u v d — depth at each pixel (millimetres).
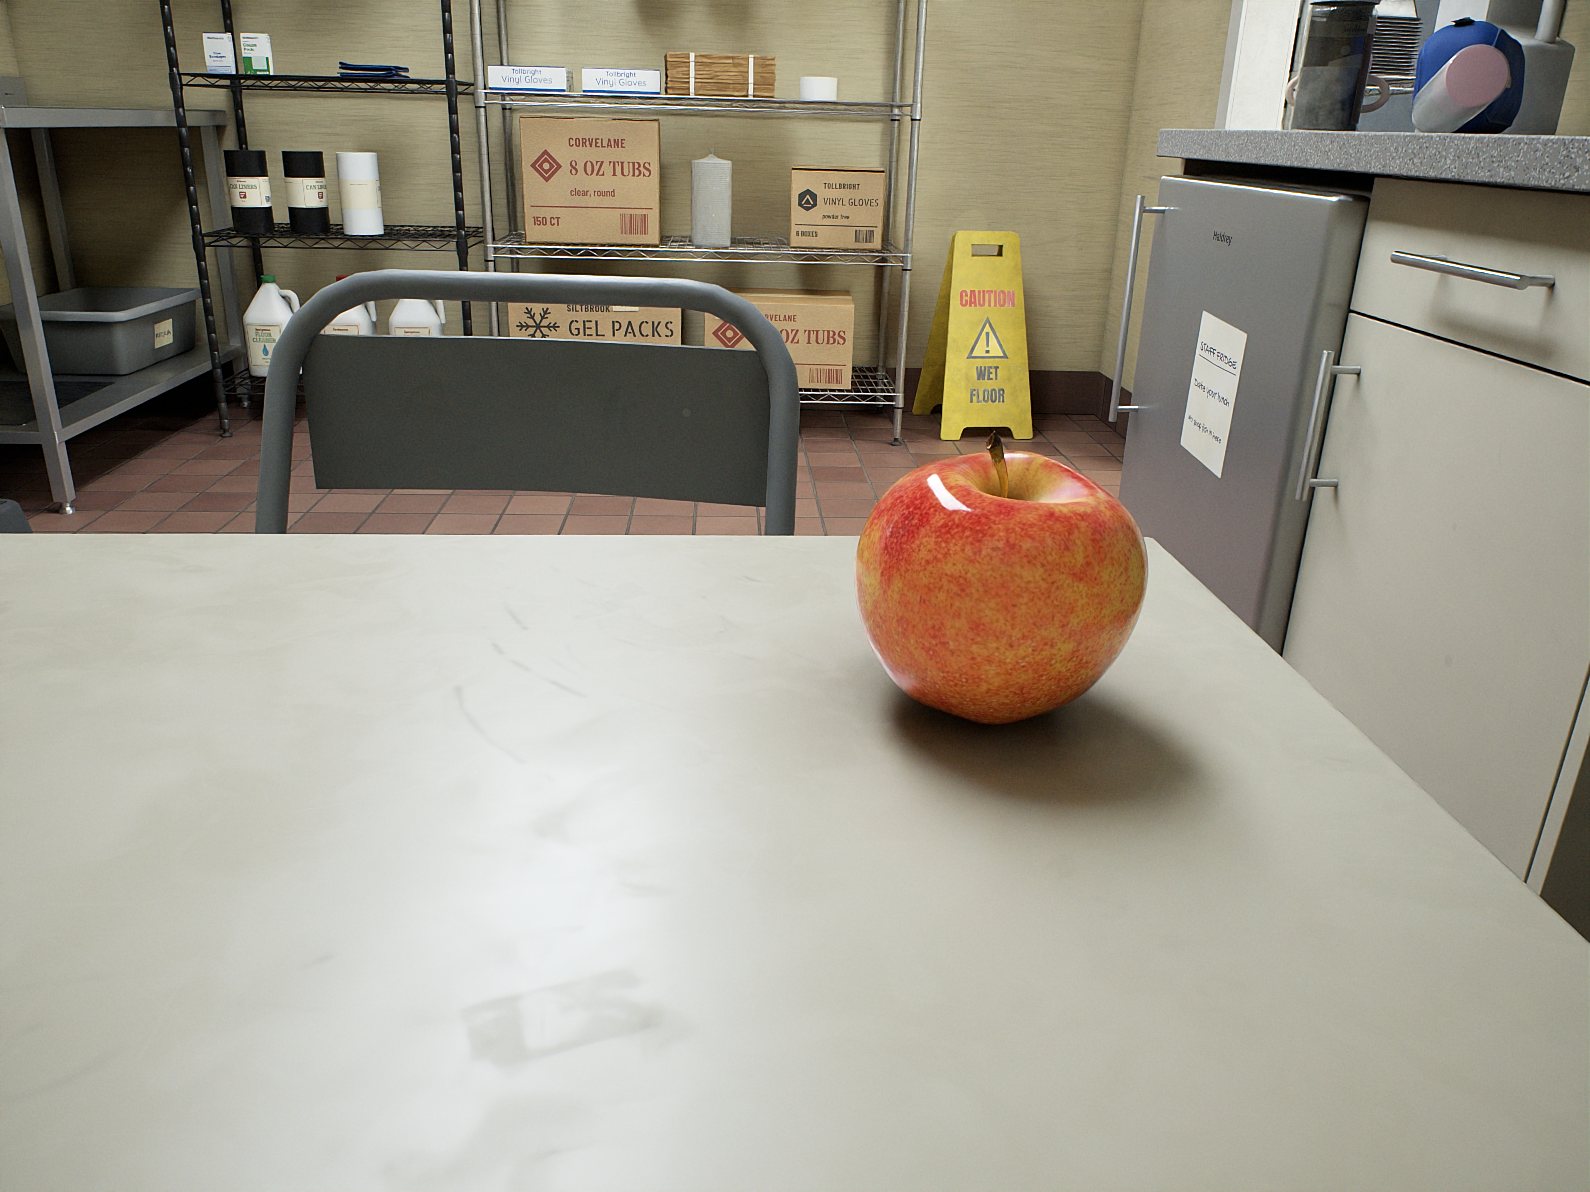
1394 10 2968
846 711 342
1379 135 1176
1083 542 301
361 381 903
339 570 435
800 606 415
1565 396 969
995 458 319
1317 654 1376
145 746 311
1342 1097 208
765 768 310
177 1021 217
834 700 348
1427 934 252
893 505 323
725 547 470
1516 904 263
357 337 891
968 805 296
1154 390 1792
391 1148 192
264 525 871
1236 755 323
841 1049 216
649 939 244
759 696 349
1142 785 307
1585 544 946
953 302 3617
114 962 232
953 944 245
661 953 240
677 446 913
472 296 879
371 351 896
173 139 3583
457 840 275
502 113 3608
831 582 438
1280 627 1455
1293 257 1355
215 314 3779
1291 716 346
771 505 861
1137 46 3635
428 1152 192
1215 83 3063
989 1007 228
